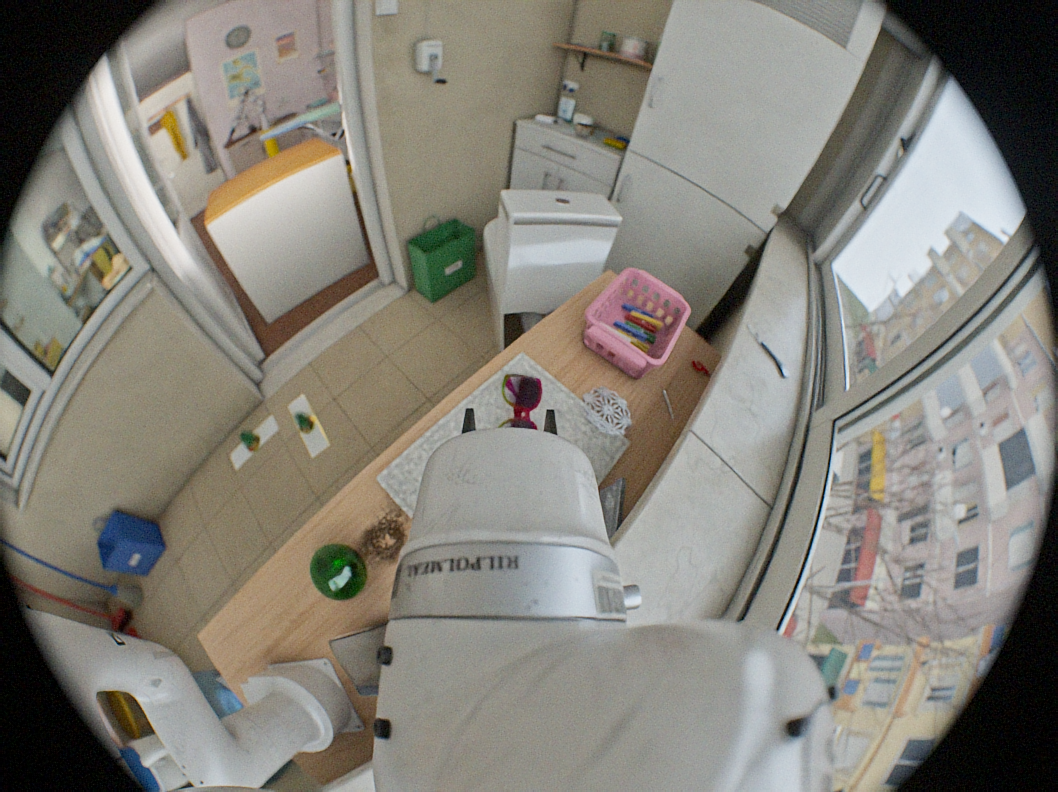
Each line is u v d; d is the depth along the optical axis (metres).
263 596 0.313
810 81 0.285
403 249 1.404
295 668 0.253
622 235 1.266
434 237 1.479
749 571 0.268
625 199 1.122
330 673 0.278
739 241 0.896
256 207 0.944
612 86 1.021
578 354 0.570
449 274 1.552
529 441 0.117
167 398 0.733
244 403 1.146
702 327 1.734
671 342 0.508
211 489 1.009
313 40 1.429
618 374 0.560
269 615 0.301
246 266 1.114
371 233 1.333
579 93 1.155
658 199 1.021
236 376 1.030
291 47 1.319
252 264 1.136
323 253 1.448
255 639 0.274
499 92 1.010
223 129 1.562
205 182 1.993
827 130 0.369
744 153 0.649
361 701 0.269
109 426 0.478
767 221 0.760
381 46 0.520
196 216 2.163
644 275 0.586
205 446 1.026
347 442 1.234
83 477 0.354
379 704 0.051
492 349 1.526
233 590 0.831
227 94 1.233
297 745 0.137
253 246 1.074
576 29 0.818
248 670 0.241
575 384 0.540
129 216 0.313
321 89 2.150
